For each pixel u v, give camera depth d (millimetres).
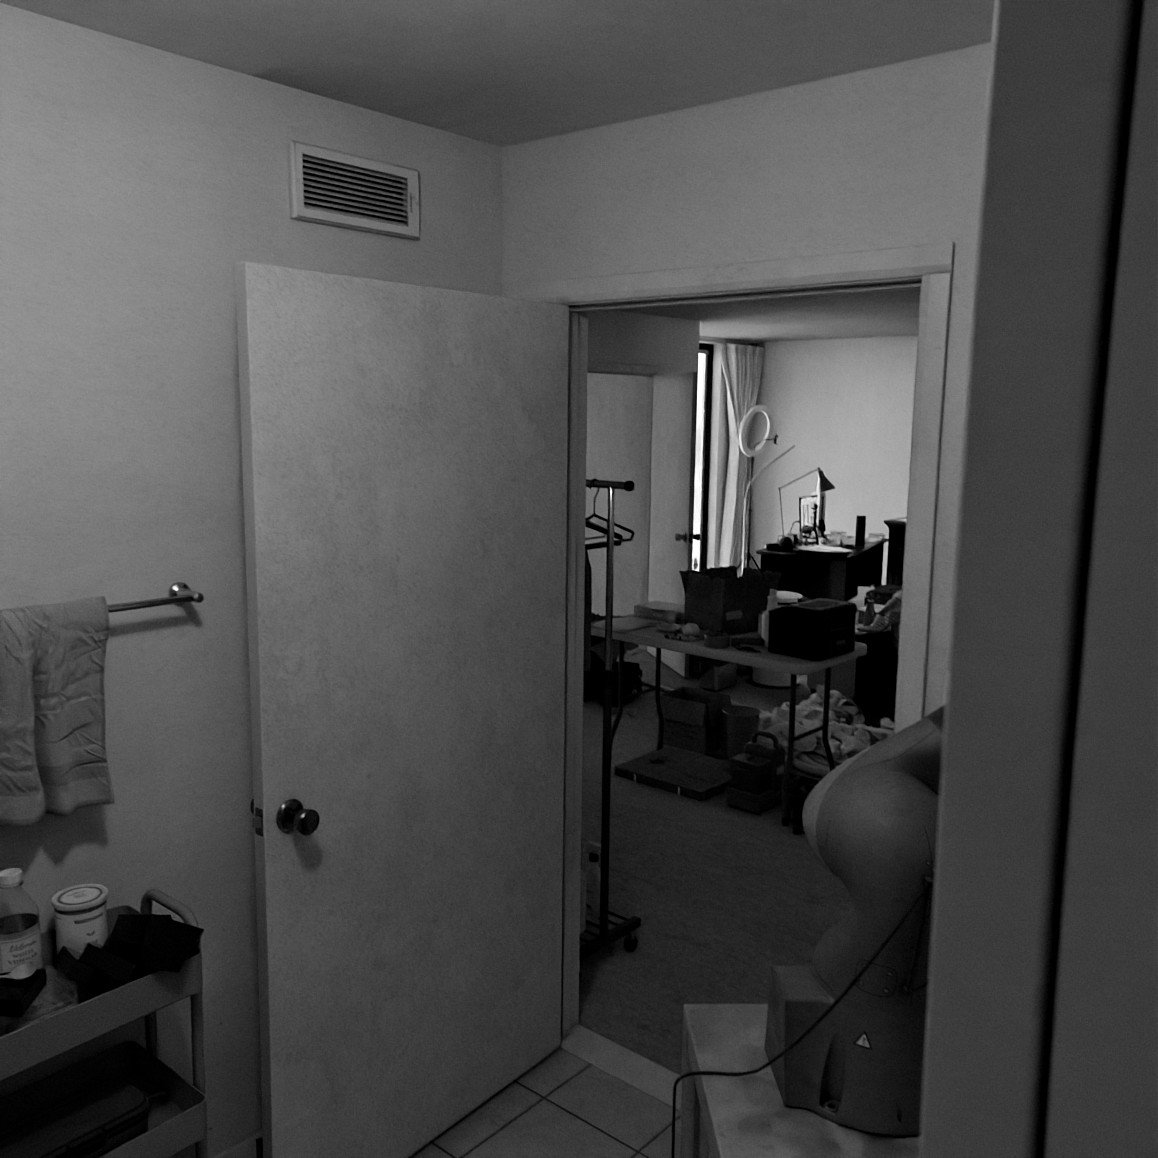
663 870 4155
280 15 1882
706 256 2417
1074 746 163
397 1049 2475
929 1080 178
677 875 4113
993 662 163
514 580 2627
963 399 2077
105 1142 1861
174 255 2137
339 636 2212
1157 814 149
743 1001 3245
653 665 7508
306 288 2061
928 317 2092
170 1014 2314
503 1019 2772
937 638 2161
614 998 3251
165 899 2080
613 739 5802
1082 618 159
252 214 2258
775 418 10153
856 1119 1398
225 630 2312
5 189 1892
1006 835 165
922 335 2106
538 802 2793
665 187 2469
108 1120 1896
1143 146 142
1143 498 146
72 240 1986
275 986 2178
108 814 2157
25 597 1989
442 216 2653
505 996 2768
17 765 1914
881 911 1363
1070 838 157
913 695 2194
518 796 2726
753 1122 1411
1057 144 150
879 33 1934
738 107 2327
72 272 1992
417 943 2490
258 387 2000
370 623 2275
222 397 2248
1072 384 152
